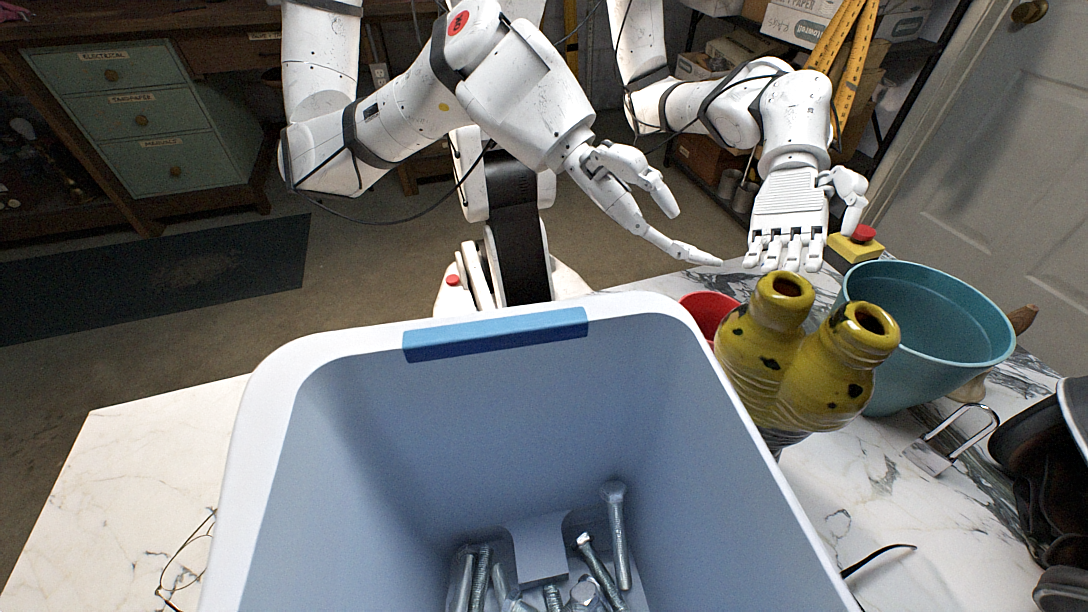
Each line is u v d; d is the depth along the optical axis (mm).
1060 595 404
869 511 518
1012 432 510
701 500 291
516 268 974
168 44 1637
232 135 2004
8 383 1486
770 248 484
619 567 434
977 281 1666
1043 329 1509
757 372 389
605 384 334
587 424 367
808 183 492
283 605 199
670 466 338
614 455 413
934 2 1524
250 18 1585
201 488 535
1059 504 494
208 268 1904
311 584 223
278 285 1829
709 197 2355
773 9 1546
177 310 1730
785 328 367
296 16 551
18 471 1268
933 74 1559
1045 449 503
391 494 348
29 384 1483
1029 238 1491
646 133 860
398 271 1909
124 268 1904
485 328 276
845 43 1355
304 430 244
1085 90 1297
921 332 619
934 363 476
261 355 1575
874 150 1838
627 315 288
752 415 419
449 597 441
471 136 788
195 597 455
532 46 379
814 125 499
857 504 524
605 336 297
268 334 1647
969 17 1428
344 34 577
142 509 517
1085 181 1335
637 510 436
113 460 560
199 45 1666
